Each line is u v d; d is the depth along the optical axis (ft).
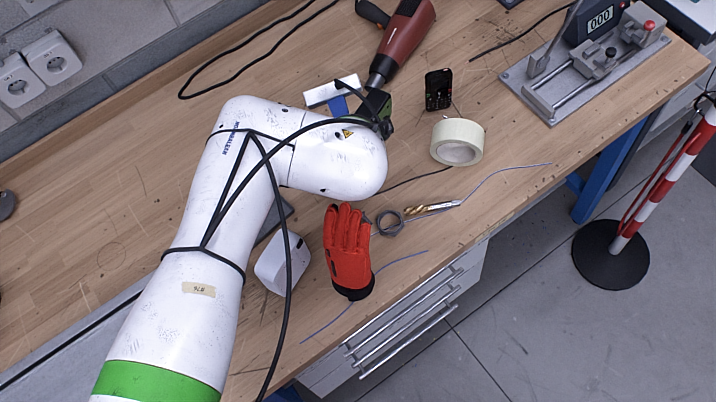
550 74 4.128
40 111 4.156
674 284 6.409
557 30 4.408
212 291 2.022
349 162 2.414
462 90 4.256
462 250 3.792
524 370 6.182
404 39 4.239
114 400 1.762
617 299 6.404
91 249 3.997
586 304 6.415
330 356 4.601
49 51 3.694
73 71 3.909
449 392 6.163
